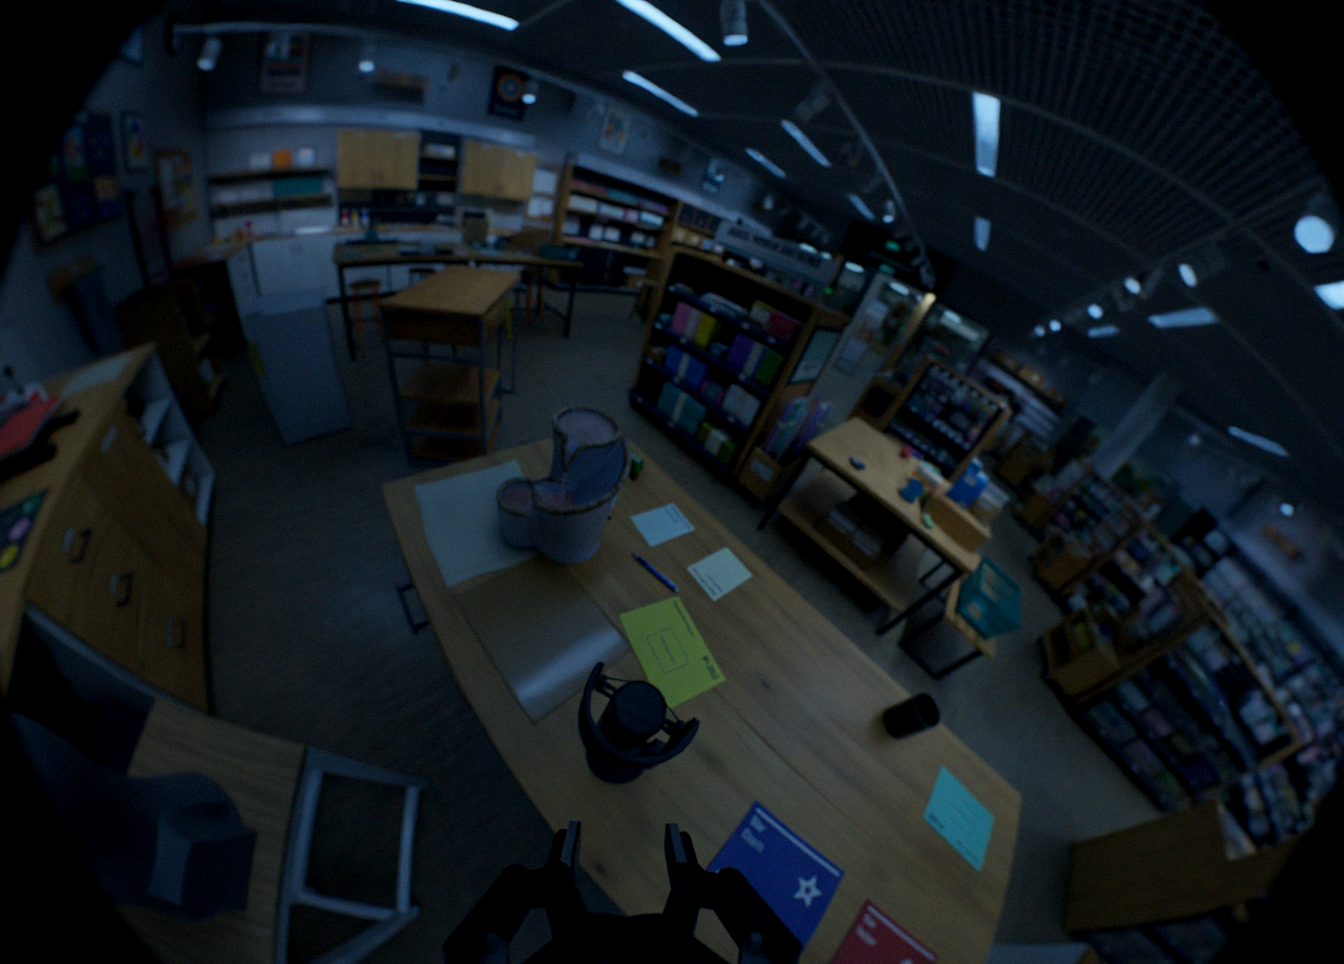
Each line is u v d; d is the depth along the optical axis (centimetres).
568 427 62.4
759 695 59.6
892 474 194.2
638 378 296.2
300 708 78.5
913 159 300.0
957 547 154.9
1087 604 265.0
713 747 50.3
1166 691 115.0
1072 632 199.4
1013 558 332.6
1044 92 97.3
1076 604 267.3
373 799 70.9
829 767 51.3
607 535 78.2
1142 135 68.7
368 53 120.3
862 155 363.1
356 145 223.0
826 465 186.6
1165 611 129.9
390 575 130.9
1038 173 178.6
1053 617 266.9
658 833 38.4
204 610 77.9
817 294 835.2
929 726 52.1
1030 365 592.2
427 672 109.5
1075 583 270.7
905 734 55.8
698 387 253.8
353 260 187.6
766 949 7.5
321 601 108.9
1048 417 590.5
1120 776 128.9
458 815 78.9
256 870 16.4
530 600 60.6
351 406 197.0
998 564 308.6
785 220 860.8
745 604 75.1
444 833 73.0
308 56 126.4
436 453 185.7
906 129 241.9
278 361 126.2
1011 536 378.9
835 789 48.3
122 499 42.0
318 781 60.4
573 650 56.3
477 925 6.9
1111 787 122.0
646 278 521.9
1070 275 313.5
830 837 41.6
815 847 40.1
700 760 48.2
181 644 52.4
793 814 44.0
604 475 62.4
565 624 59.4
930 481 204.1
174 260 111.8
